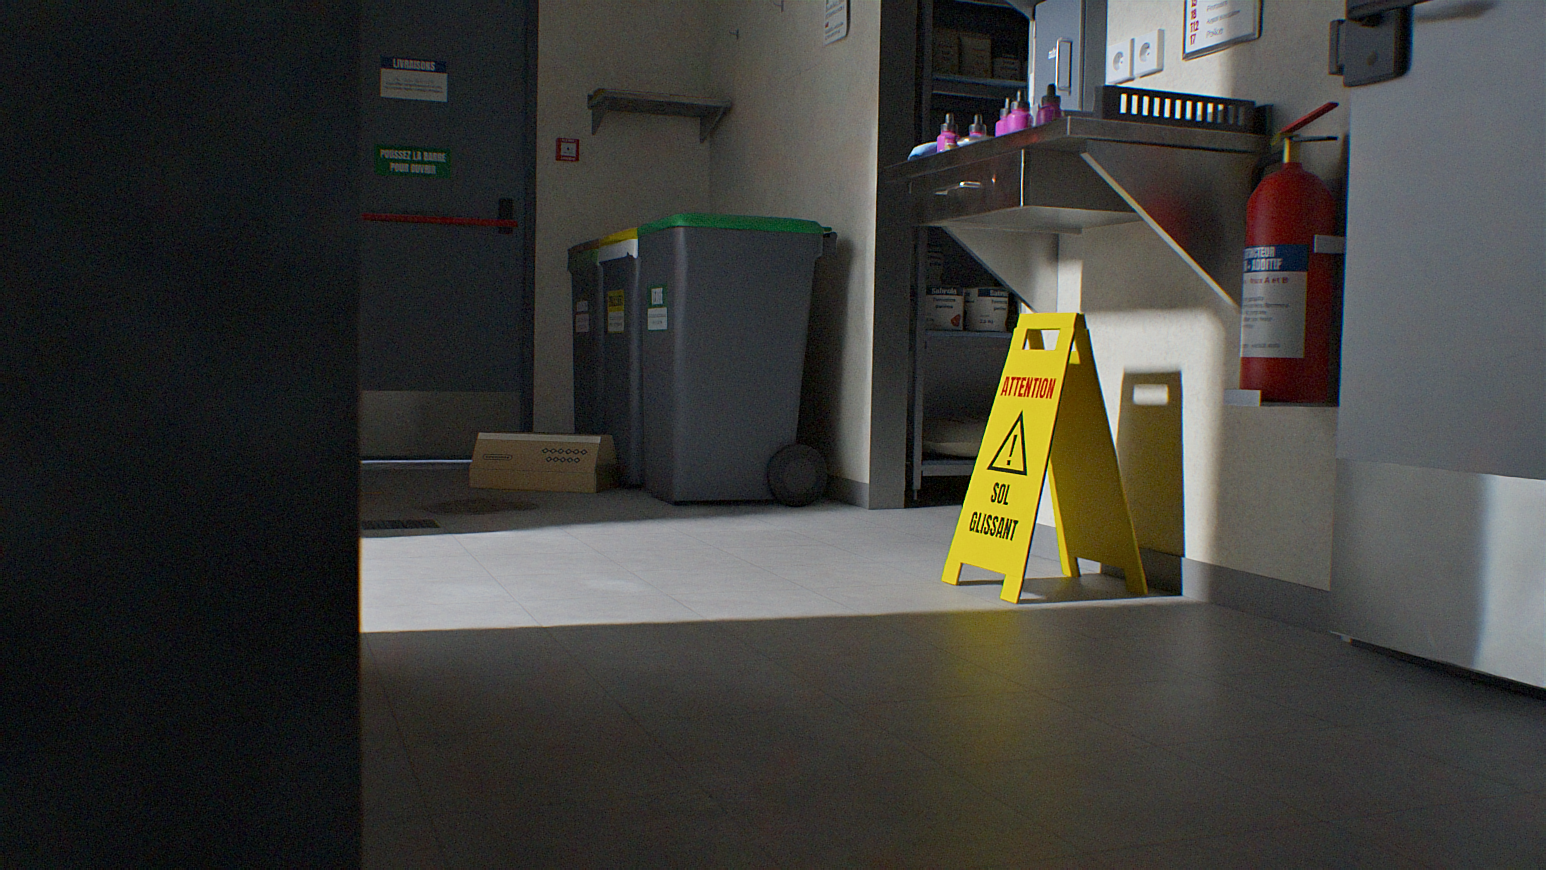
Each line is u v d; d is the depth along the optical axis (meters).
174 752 0.729
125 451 0.711
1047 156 2.631
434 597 2.674
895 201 4.305
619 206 5.780
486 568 3.038
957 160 2.853
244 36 0.718
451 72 5.553
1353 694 2.033
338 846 0.762
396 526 3.725
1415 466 2.164
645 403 4.575
